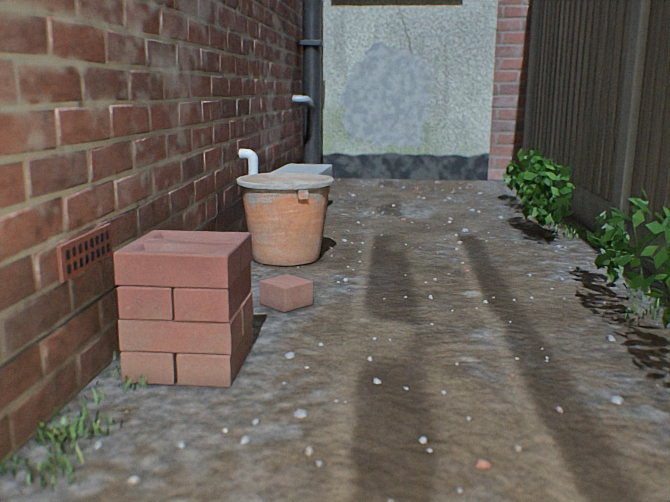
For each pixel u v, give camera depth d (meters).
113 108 1.404
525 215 2.781
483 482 0.996
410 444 1.102
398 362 1.433
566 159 3.234
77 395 1.270
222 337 1.287
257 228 2.184
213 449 1.083
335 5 4.167
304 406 1.232
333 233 2.709
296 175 2.386
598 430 1.151
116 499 0.950
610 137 2.573
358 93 4.272
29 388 1.111
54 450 1.077
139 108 1.546
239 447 1.090
